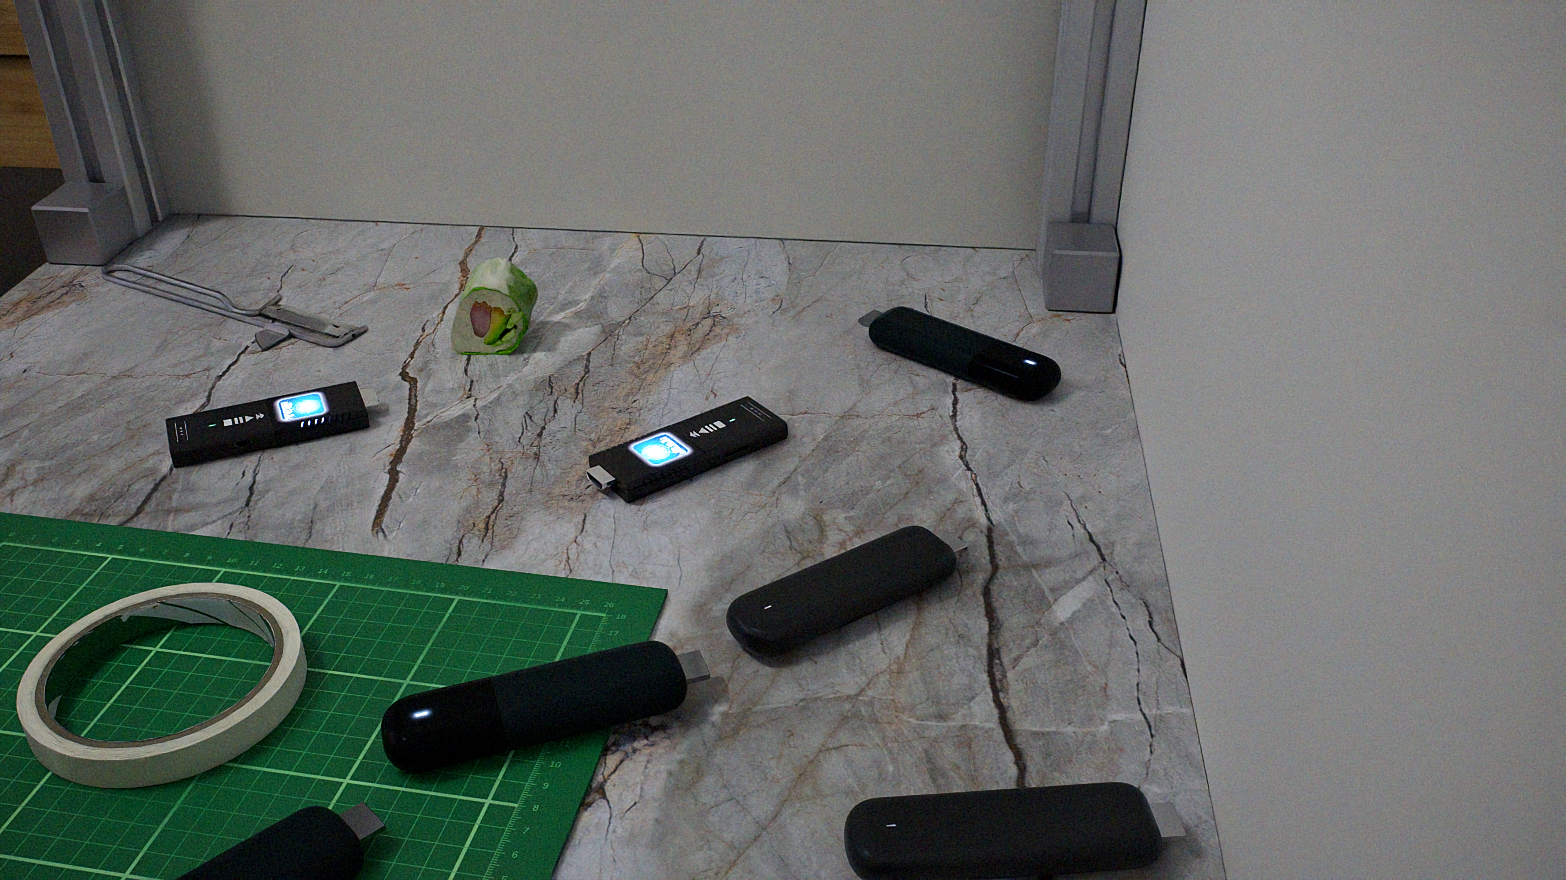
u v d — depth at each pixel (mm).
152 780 470
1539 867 228
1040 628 543
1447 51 290
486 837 452
